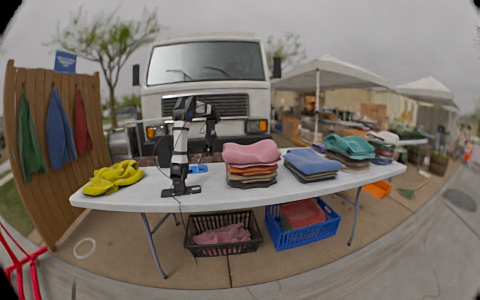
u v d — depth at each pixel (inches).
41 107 25.17
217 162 44.96
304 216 49.35
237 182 30.74
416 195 60.99
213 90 87.96
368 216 55.92
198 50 102.78
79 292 15.93
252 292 31.80
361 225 51.68
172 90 83.29
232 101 90.99
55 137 32.34
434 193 56.48
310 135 156.62
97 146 67.99
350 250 41.21
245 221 57.14
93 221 48.35
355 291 26.23
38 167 23.21
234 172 29.20
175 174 27.69
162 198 26.46
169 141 38.86
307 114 237.11
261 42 93.37
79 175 51.04
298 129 181.87
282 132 227.55
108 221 51.39
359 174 34.44
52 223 27.00
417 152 91.34
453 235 23.06
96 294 19.07
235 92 89.48
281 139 209.27
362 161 36.72
